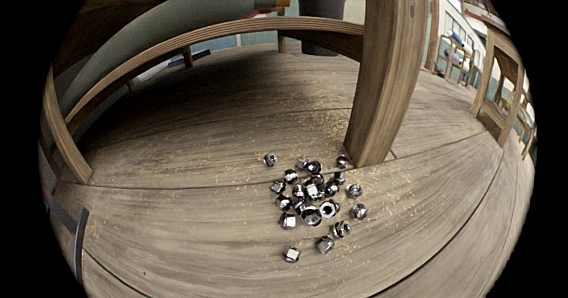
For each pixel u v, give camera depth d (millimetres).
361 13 1985
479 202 161
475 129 393
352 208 202
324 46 357
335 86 591
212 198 235
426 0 76
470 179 207
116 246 120
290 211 220
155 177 260
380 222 193
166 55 782
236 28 161
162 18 164
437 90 766
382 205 214
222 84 657
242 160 300
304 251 174
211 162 296
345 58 1137
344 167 276
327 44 336
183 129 392
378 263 146
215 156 309
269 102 483
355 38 219
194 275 136
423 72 1293
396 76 158
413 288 98
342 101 486
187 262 148
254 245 180
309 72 742
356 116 252
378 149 248
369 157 258
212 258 160
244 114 432
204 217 207
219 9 194
